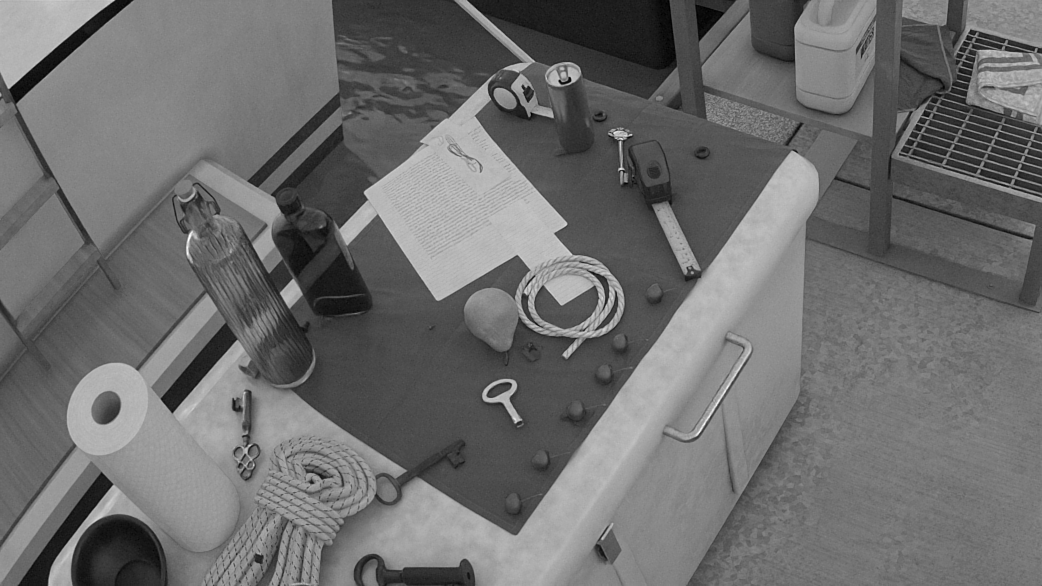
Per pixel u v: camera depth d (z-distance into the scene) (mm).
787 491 1639
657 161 1340
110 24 1860
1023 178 1869
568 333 1167
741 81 2055
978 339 1910
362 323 1170
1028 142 1933
